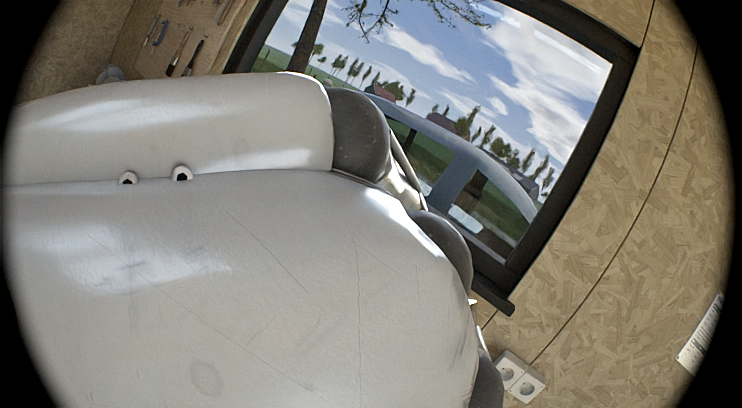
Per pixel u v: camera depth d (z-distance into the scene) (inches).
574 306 24.61
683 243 19.06
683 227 19.08
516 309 27.19
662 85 19.26
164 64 51.48
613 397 21.80
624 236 22.35
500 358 26.63
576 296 24.55
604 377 22.60
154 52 54.24
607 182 23.05
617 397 21.57
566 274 25.04
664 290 20.03
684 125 18.43
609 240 23.08
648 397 19.59
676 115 18.82
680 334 18.54
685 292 18.68
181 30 45.83
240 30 42.34
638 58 20.27
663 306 19.97
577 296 24.50
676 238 19.50
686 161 18.65
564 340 24.93
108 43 69.26
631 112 21.37
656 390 19.19
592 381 23.20
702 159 17.56
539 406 25.67
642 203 21.39
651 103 20.17
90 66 68.11
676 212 19.50
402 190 2.80
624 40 21.44
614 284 22.77
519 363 25.89
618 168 22.46
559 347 25.13
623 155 22.14
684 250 18.98
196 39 43.68
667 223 20.04
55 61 55.30
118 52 69.50
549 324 25.69
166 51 51.43
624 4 19.87
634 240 21.84
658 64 19.14
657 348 19.87
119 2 63.47
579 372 23.97
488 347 28.38
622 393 21.33
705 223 17.61
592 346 23.53
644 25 19.17
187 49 47.49
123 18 68.42
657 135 20.18
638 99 20.84
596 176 23.54
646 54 19.68
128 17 68.47
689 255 18.64
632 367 21.14
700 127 17.36
